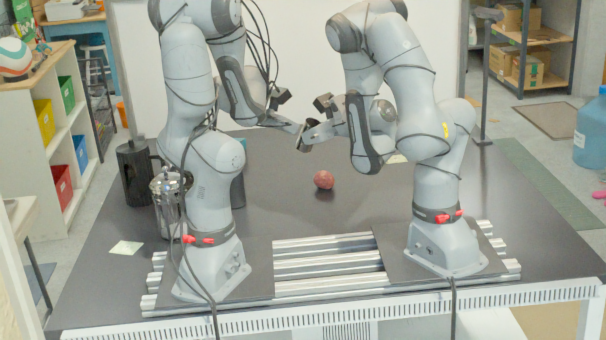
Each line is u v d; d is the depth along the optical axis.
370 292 1.595
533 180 3.839
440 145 1.480
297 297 1.588
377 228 1.804
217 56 1.630
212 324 1.555
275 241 1.794
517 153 4.211
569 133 4.449
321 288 1.581
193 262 1.564
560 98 5.126
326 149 2.478
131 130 2.693
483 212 1.935
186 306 1.586
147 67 2.614
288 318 1.565
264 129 2.732
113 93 6.188
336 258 1.697
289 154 2.461
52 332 1.571
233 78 1.660
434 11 2.591
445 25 2.618
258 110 1.753
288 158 2.427
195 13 1.419
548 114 4.810
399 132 1.484
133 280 1.743
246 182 2.260
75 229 3.733
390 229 1.793
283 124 1.896
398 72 1.504
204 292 1.524
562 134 4.442
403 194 2.083
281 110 2.728
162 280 1.647
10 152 3.395
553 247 1.731
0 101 3.277
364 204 2.041
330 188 2.165
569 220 3.384
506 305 1.586
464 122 1.536
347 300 1.587
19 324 1.789
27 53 3.308
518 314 2.714
